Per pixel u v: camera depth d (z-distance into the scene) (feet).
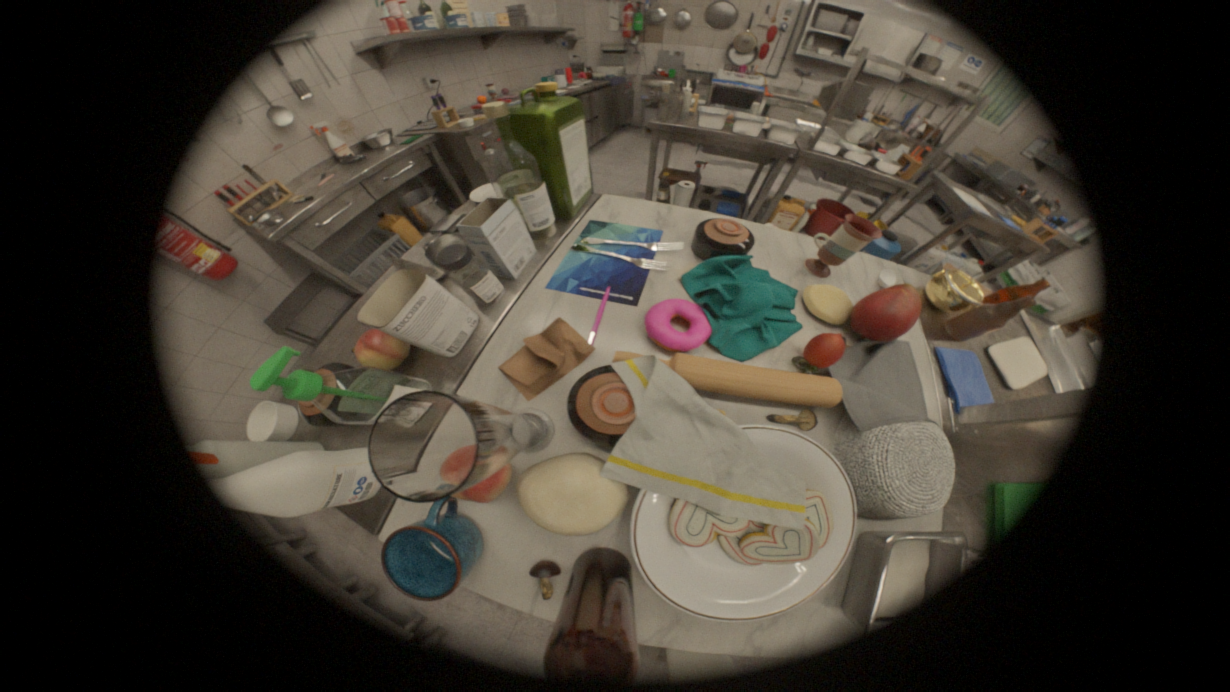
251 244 2.364
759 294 1.269
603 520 0.691
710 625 0.498
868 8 3.817
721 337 1.247
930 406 0.998
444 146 3.968
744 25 5.733
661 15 5.905
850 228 1.164
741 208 5.597
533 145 1.233
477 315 1.295
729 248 1.416
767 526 0.637
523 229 1.387
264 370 0.421
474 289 1.165
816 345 1.066
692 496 0.735
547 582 0.575
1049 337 1.219
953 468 0.604
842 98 2.417
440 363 1.146
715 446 0.833
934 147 5.922
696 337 1.141
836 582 0.556
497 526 0.734
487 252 1.232
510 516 0.765
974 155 6.198
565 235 1.717
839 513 0.667
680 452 0.824
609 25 6.670
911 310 0.976
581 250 1.597
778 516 0.641
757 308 1.268
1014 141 4.832
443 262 0.984
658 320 1.195
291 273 3.104
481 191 2.027
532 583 0.602
